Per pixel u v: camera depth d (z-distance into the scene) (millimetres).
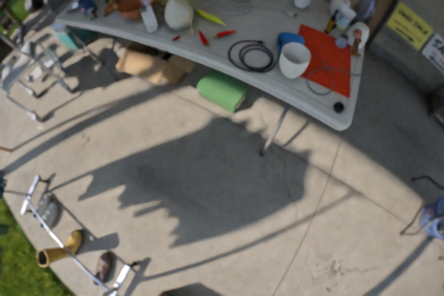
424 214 1050
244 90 1277
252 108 1371
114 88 1456
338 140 1296
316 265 1061
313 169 1240
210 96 1335
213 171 1247
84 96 1449
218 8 687
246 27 647
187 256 1099
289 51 532
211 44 620
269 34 635
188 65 1205
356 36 552
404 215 1114
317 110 544
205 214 1172
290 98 565
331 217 1146
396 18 1069
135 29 664
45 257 827
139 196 1205
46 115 1416
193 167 1256
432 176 1190
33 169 1265
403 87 1463
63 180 1237
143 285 1040
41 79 1565
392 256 1032
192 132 1325
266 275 1057
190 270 1074
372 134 1309
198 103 1389
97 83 1483
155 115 1369
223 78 1308
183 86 1435
